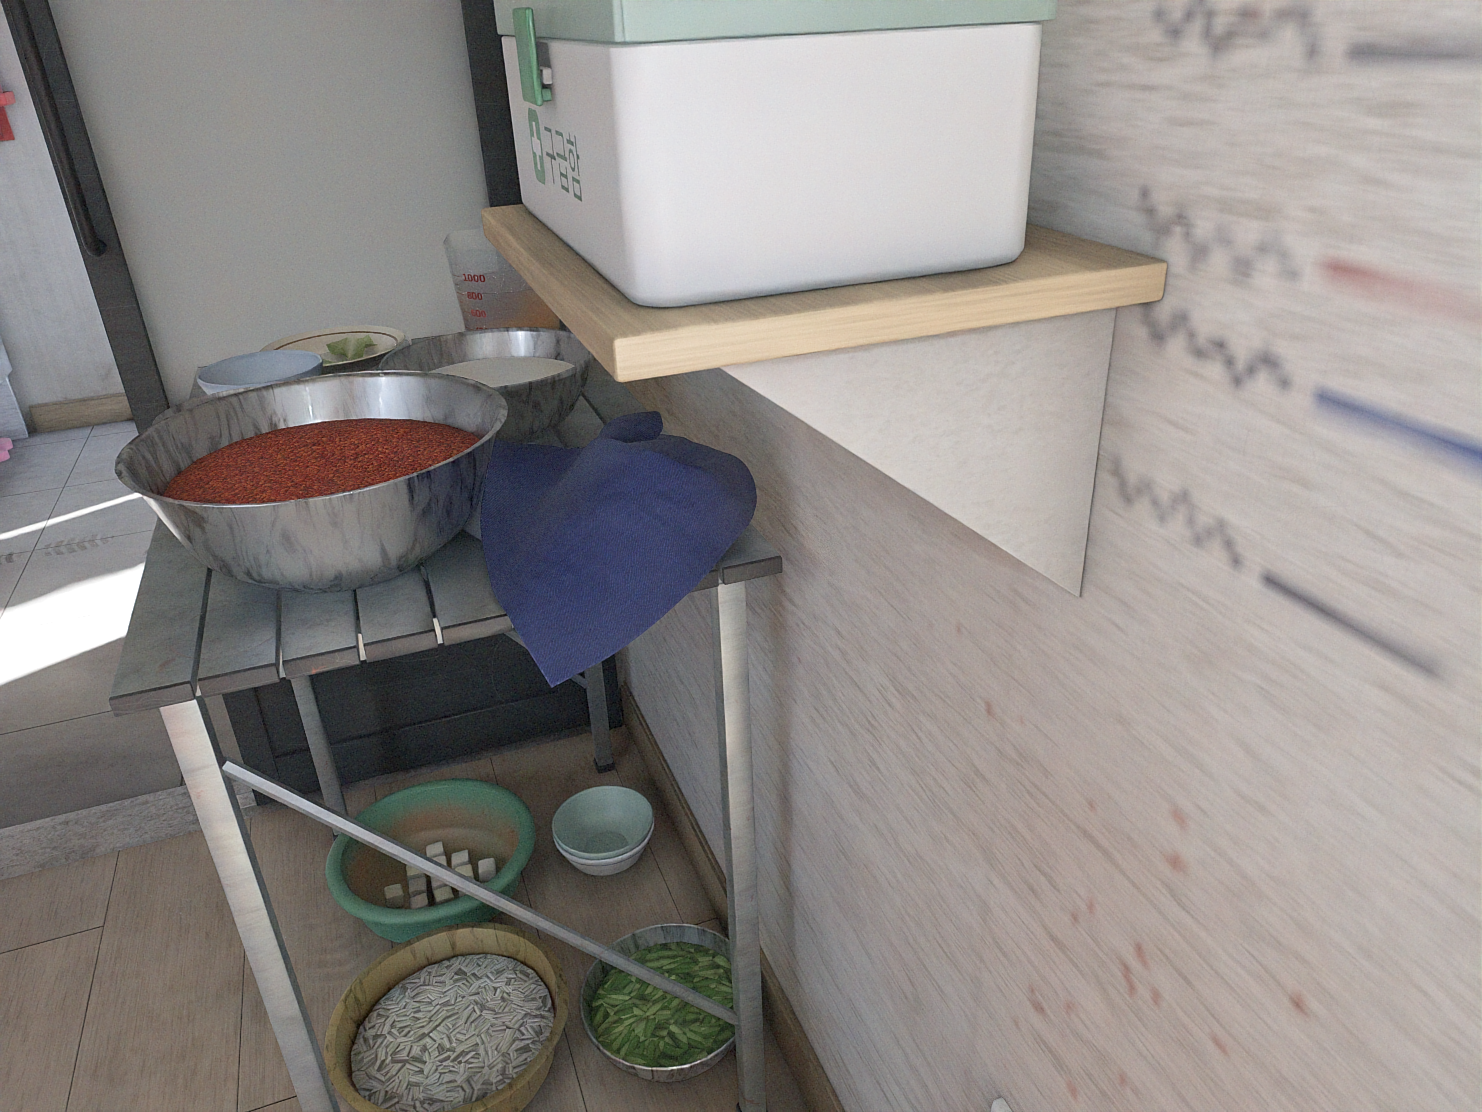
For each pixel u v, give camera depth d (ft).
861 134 1.205
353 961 4.419
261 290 4.340
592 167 1.283
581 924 4.550
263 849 5.040
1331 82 1.095
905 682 2.360
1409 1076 1.252
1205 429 1.357
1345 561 1.195
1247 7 1.172
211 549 2.280
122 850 5.071
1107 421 1.535
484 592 2.449
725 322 1.176
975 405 1.448
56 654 6.692
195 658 2.257
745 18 1.109
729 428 3.178
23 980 4.397
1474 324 1.004
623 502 2.395
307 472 2.529
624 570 2.418
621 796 4.974
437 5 4.134
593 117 1.229
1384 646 1.169
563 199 1.495
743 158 1.171
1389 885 1.226
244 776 2.466
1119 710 1.644
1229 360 1.297
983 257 1.326
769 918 3.857
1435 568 1.092
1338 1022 1.342
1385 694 1.180
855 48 1.161
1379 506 1.140
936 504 1.497
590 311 1.238
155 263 4.166
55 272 9.912
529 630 2.352
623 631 2.416
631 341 1.144
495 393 2.695
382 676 5.248
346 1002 3.845
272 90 4.059
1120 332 1.472
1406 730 1.163
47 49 3.730
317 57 4.066
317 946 4.498
